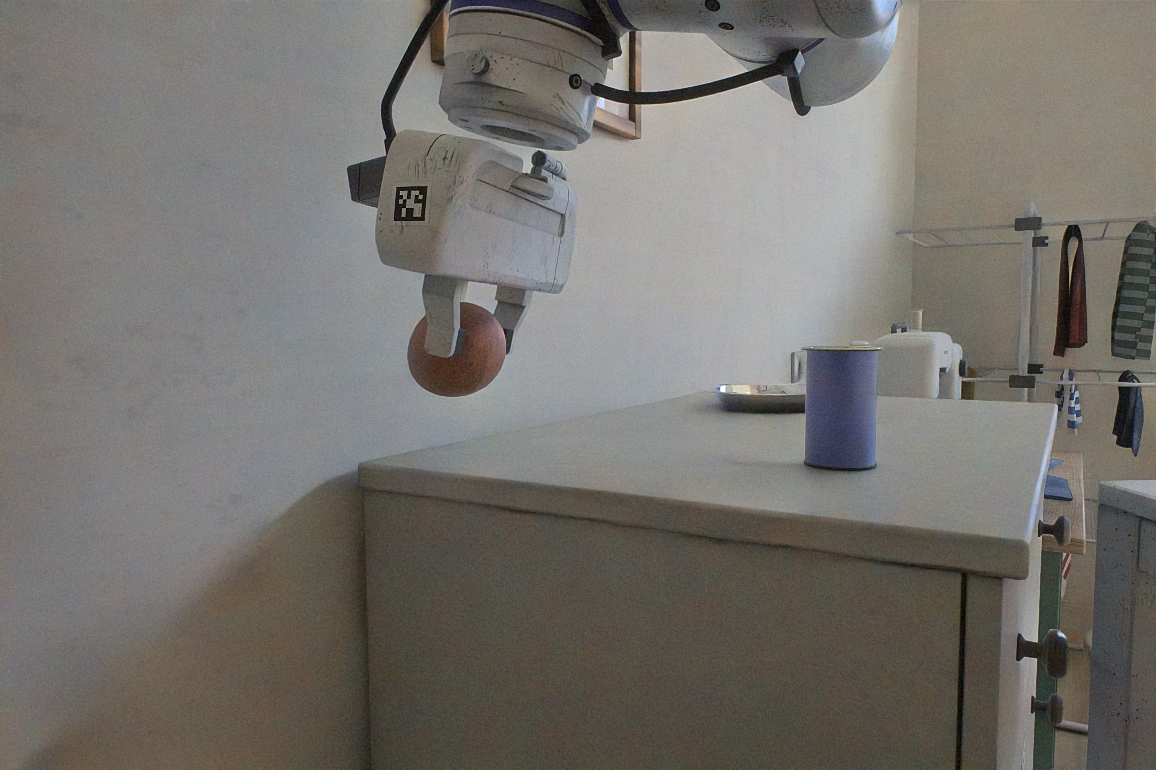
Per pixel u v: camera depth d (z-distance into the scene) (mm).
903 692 472
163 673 553
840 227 2076
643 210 1137
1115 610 565
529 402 915
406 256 424
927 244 2965
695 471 624
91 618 511
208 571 580
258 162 603
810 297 1866
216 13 569
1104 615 576
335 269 669
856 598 482
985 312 2885
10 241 465
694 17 439
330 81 657
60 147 486
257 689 619
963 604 464
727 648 525
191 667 571
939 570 457
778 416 965
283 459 631
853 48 521
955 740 459
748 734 522
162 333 544
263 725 625
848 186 2132
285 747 643
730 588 522
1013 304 2839
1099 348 2719
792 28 422
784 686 508
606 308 1057
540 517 593
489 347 504
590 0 444
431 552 649
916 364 1595
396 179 427
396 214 425
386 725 688
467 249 451
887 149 2541
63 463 493
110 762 525
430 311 477
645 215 1142
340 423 679
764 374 1607
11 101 463
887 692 476
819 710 498
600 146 1029
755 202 1527
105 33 505
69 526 498
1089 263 2717
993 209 2850
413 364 518
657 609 549
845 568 484
